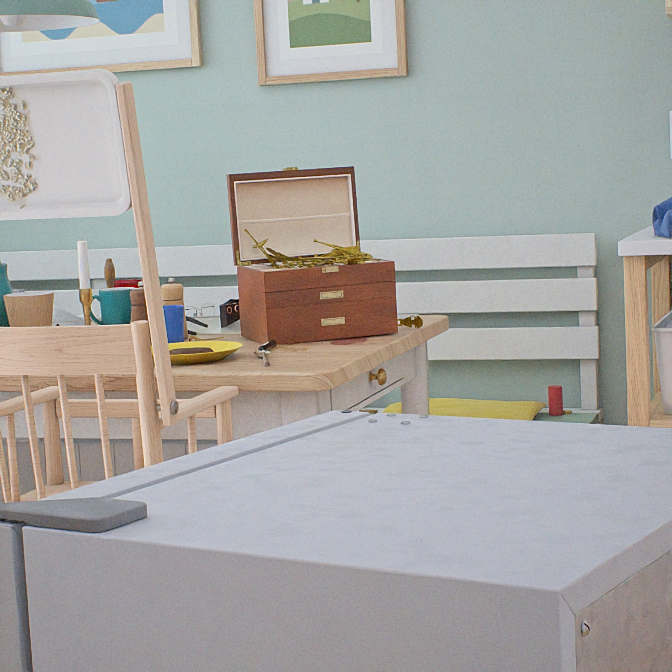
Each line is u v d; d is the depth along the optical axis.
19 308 3.139
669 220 3.159
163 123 4.085
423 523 0.997
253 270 3.043
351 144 3.934
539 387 3.864
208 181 4.067
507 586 0.847
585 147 3.754
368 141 3.919
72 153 2.223
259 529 1.003
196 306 4.058
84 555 1.017
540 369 3.858
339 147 3.945
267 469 1.200
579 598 0.854
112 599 1.008
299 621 0.928
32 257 4.188
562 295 3.757
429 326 3.236
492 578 0.859
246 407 2.687
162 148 4.095
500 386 3.895
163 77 4.068
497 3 3.775
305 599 0.923
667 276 3.677
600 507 1.017
